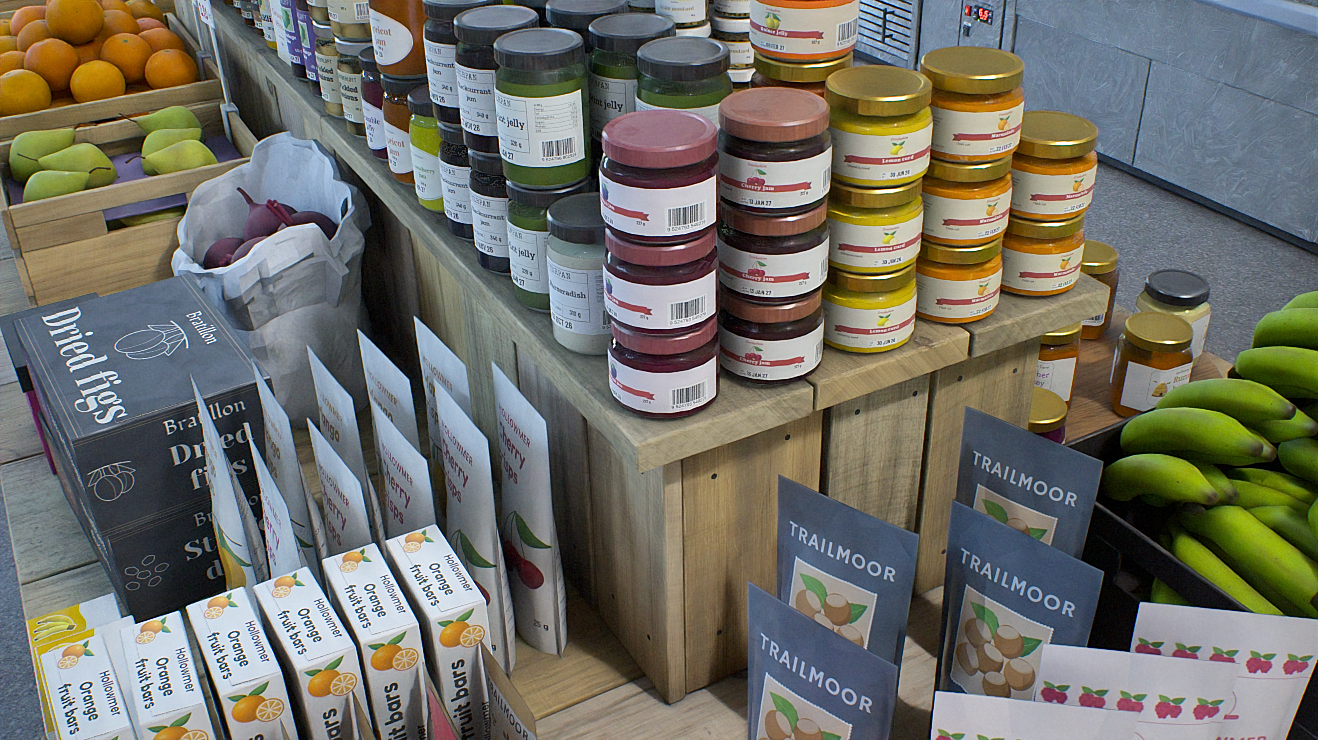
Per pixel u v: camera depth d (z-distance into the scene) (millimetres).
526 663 1082
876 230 881
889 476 1042
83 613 1094
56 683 802
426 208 1176
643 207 785
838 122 858
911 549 857
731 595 1014
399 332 1498
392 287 1469
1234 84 3129
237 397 1092
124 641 834
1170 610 762
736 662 1056
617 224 802
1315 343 1038
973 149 895
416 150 1148
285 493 1033
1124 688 738
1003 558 865
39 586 1181
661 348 838
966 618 897
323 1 1330
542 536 1025
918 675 1058
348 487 927
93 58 1809
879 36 4320
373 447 1367
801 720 806
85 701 788
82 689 797
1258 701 777
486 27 951
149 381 1098
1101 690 742
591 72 954
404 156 1211
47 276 1529
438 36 1025
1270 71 3030
